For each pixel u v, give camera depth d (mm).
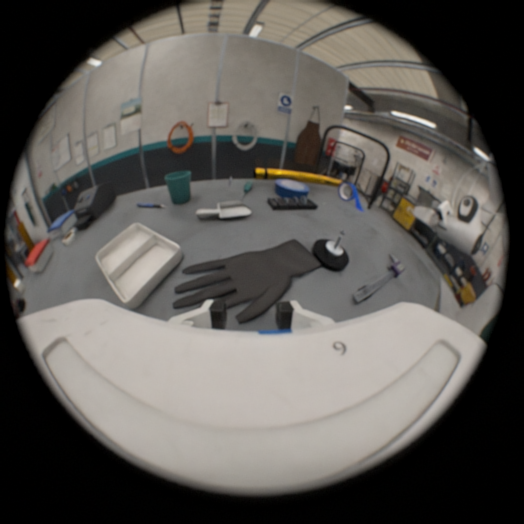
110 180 1111
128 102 586
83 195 219
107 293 135
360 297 180
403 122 1560
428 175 1703
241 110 1173
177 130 1123
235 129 1280
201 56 510
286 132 1482
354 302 181
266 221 321
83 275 136
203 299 162
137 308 137
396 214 2874
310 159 1742
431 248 2005
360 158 4078
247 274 198
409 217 2448
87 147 617
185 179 311
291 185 487
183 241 244
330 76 858
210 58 565
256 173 495
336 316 164
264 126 1378
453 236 132
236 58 633
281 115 1304
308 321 69
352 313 167
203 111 1066
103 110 447
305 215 367
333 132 1557
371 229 375
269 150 1622
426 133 1128
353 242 302
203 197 390
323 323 60
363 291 189
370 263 252
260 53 608
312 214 378
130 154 1054
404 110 1380
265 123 1351
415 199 2282
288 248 243
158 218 293
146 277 172
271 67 785
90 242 198
